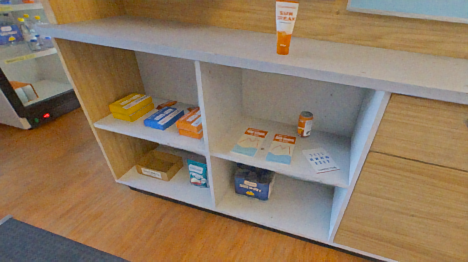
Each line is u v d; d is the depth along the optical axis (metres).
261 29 0.973
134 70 1.250
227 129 1.108
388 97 0.653
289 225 1.143
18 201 1.281
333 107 1.086
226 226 1.240
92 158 1.597
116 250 1.099
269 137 1.094
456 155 0.691
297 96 1.106
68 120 1.951
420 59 0.790
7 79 1.558
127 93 1.240
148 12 1.070
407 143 0.713
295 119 1.178
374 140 0.738
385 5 0.804
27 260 1.034
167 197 1.335
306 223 1.158
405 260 1.008
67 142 1.718
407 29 0.835
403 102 0.650
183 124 1.007
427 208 0.825
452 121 0.641
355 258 1.143
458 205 0.783
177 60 1.179
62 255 1.061
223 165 1.162
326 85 1.038
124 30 0.851
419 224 0.876
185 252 1.113
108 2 1.013
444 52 0.842
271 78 1.092
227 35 0.894
